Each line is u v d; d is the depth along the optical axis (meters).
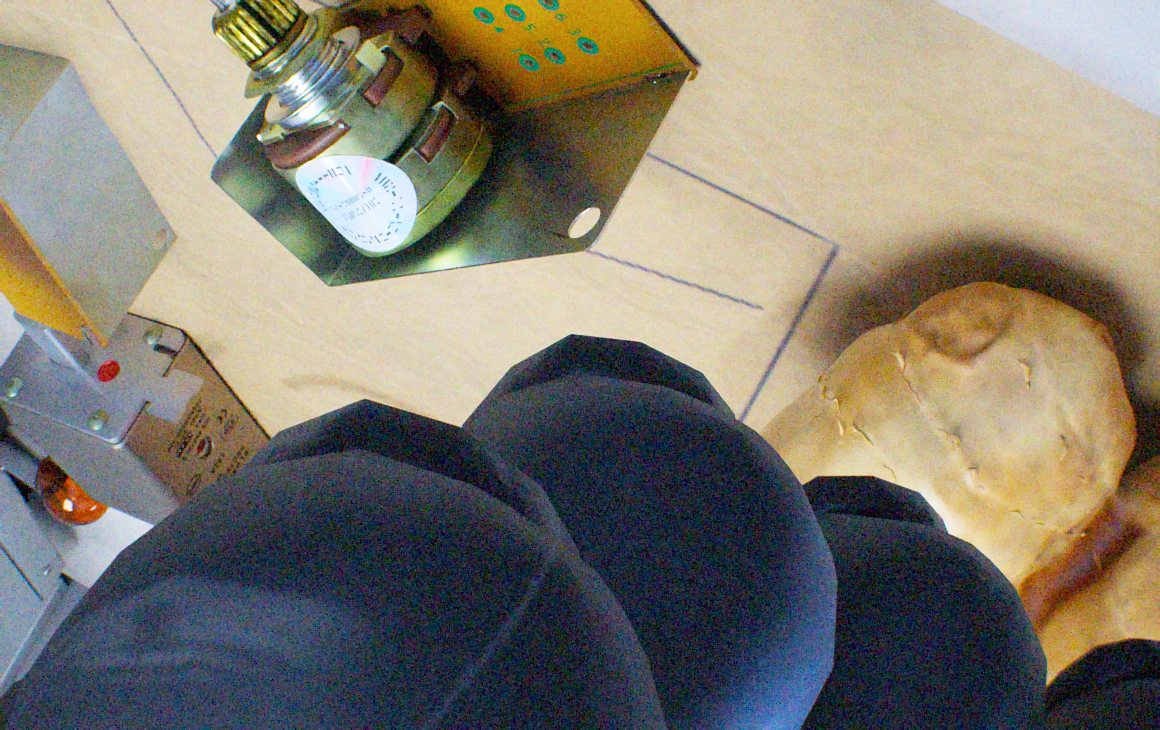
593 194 0.161
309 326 0.284
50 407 0.316
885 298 0.189
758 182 0.181
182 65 0.221
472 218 0.176
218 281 0.286
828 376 0.171
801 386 0.218
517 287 0.232
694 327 0.217
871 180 0.170
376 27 0.182
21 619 0.558
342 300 0.266
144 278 0.272
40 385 0.320
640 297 0.217
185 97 0.229
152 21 0.213
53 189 0.242
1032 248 0.167
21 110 0.231
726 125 0.174
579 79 0.176
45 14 0.226
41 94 0.232
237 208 0.254
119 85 0.235
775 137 0.172
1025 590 0.167
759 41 0.158
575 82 0.177
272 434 0.350
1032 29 0.140
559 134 0.175
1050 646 0.162
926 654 0.050
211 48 0.213
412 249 0.182
